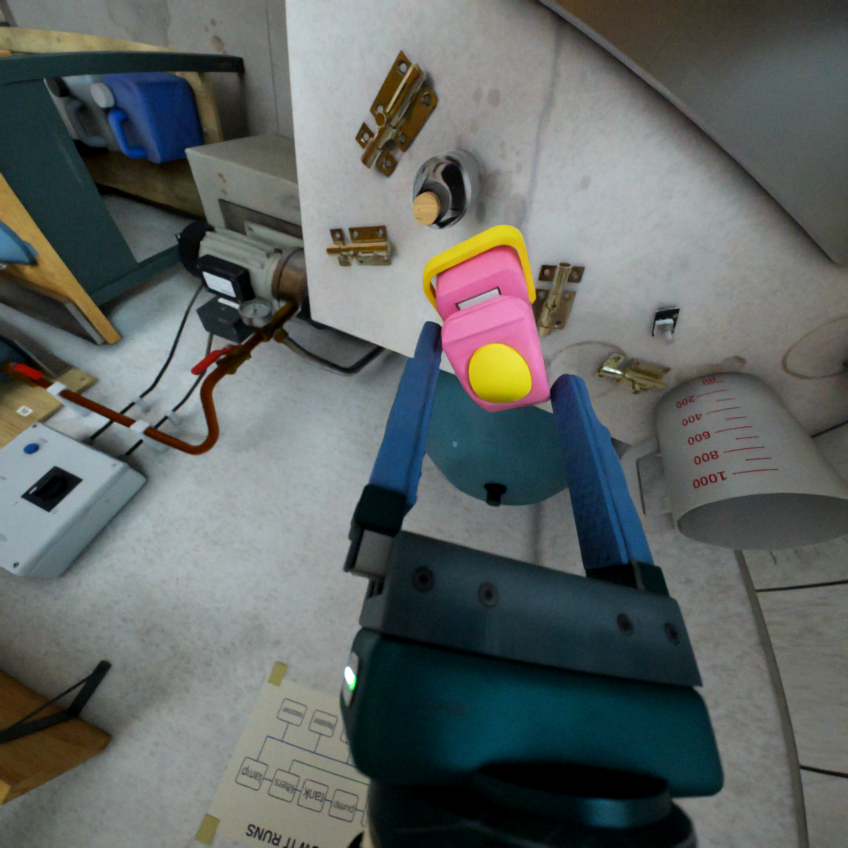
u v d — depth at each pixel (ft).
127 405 2.254
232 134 3.086
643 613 0.210
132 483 1.837
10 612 1.390
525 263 0.345
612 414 1.101
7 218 1.569
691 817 0.758
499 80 0.532
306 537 2.000
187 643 1.529
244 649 1.575
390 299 1.018
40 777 0.855
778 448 0.618
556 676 0.168
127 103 2.052
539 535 2.350
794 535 0.700
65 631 1.417
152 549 1.746
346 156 0.717
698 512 0.869
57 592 1.502
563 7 0.411
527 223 0.713
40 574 1.415
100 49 2.279
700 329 0.765
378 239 0.857
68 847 0.961
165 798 1.162
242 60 2.522
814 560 0.761
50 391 1.856
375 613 0.189
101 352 2.481
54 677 1.299
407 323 1.077
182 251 2.302
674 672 0.188
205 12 2.297
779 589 0.823
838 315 0.619
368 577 0.211
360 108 0.632
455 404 1.606
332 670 1.609
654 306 0.762
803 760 0.590
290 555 1.913
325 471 2.315
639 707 0.166
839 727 0.559
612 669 0.179
